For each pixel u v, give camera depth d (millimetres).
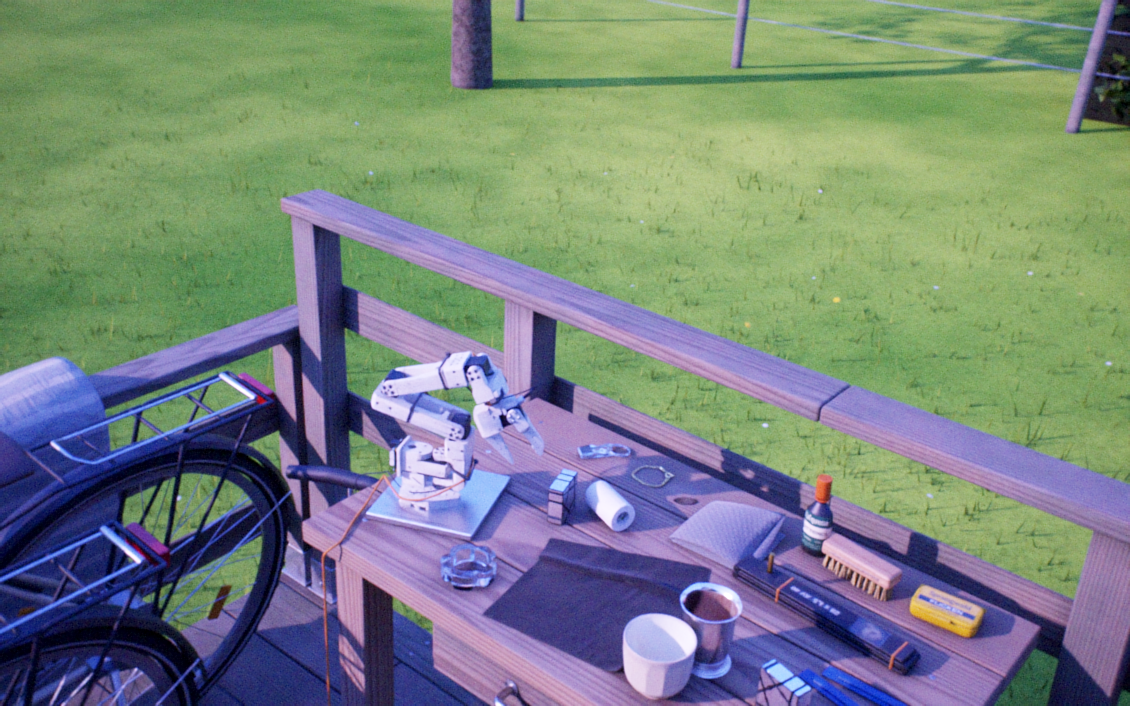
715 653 1436
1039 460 1578
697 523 1710
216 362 2387
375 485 1800
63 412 2108
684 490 1828
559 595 1577
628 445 1943
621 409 2066
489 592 1578
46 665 2163
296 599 2784
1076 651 1576
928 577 1662
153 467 2063
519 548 1670
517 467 1864
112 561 2202
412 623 2722
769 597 1591
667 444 2021
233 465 2214
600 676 1444
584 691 1419
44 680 2260
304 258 2420
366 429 2596
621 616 1545
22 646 1642
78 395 2135
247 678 2547
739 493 1828
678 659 1444
